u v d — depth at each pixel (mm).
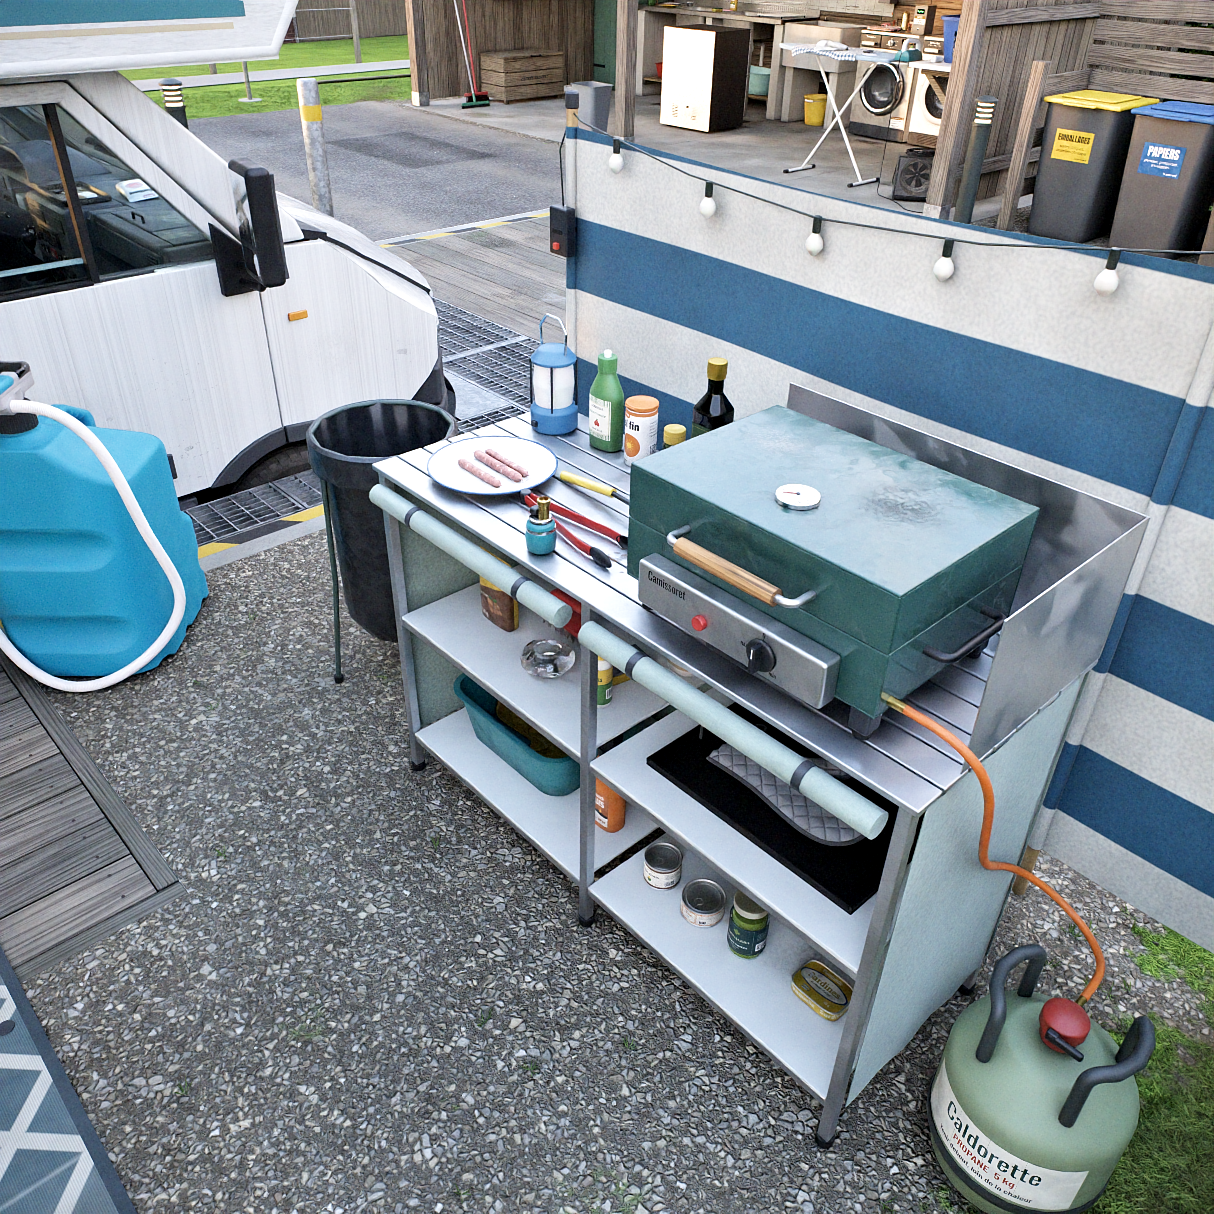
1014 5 6536
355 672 2752
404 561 2164
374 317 3701
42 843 2235
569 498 1905
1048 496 1487
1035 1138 1487
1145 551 1689
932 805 1296
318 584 3104
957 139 6569
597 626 1610
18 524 2443
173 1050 1837
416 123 9719
